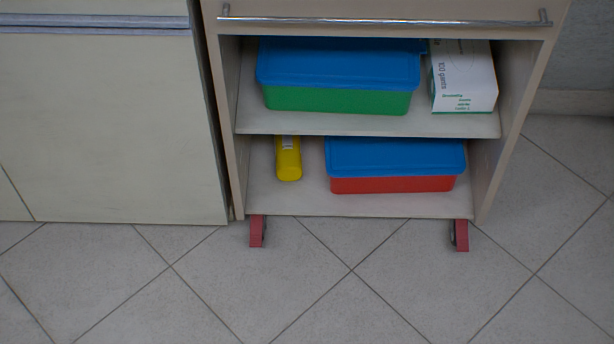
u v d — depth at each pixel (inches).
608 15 66.13
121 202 63.06
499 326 65.02
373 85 53.72
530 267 68.11
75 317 65.51
